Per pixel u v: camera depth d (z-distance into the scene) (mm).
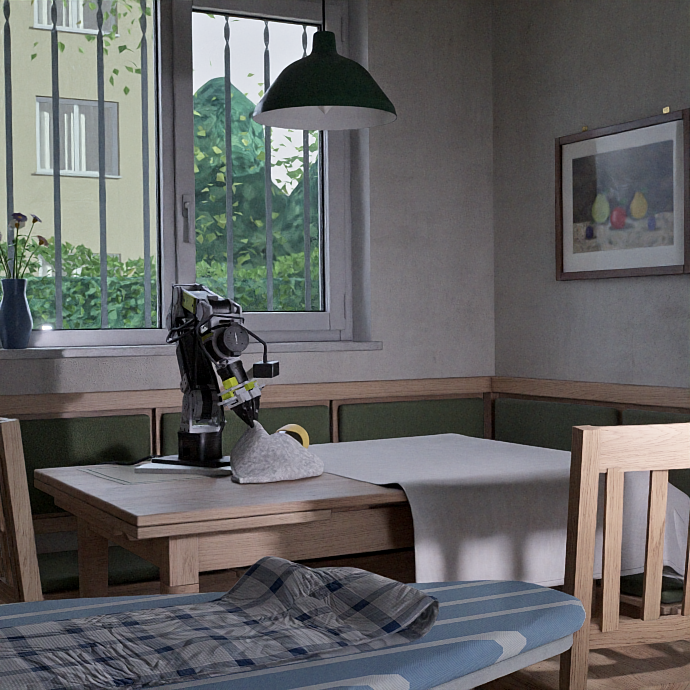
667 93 3377
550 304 3872
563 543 2561
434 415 3947
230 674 739
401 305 3972
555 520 2549
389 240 3946
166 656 751
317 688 709
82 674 716
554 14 3823
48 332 3536
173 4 3690
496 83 4113
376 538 2477
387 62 3934
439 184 4037
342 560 3306
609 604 2006
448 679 781
